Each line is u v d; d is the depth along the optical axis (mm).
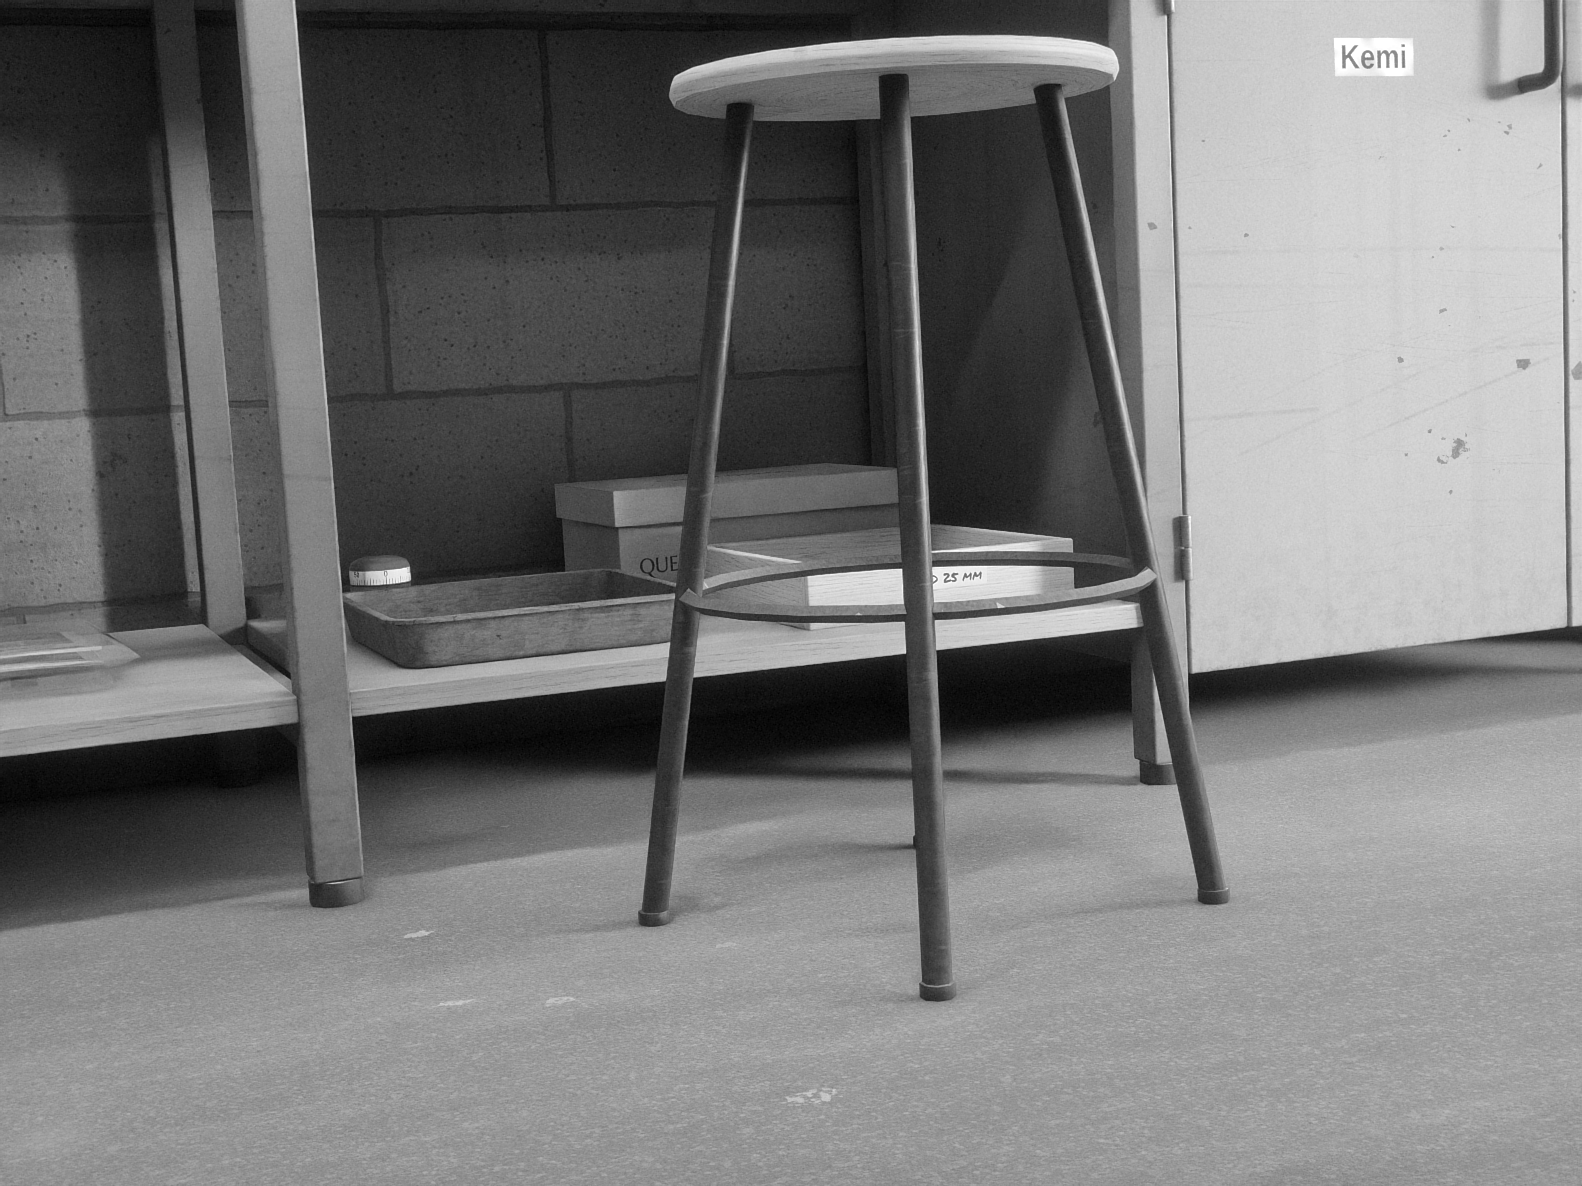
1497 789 1913
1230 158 1973
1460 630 2118
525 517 2415
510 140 2373
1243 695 2467
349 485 2337
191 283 2180
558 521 2430
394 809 2084
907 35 2426
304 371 1669
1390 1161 1084
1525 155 2100
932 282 2425
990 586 1996
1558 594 2161
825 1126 1173
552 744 2391
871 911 1613
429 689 1738
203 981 1524
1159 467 1971
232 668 1882
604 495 2196
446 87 2342
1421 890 1590
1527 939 1453
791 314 2517
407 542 2366
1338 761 2070
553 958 1533
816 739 2334
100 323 2226
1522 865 1647
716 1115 1199
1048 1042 1293
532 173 2386
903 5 2429
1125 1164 1098
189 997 1486
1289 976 1398
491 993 1456
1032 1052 1276
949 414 2415
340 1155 1170
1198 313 1973
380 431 2345
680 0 2362
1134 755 2030
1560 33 2044
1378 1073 1211
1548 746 2089
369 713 1721
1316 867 1673
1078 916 1568
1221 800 1927
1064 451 2181
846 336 2547
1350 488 2054
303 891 1773
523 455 2408
